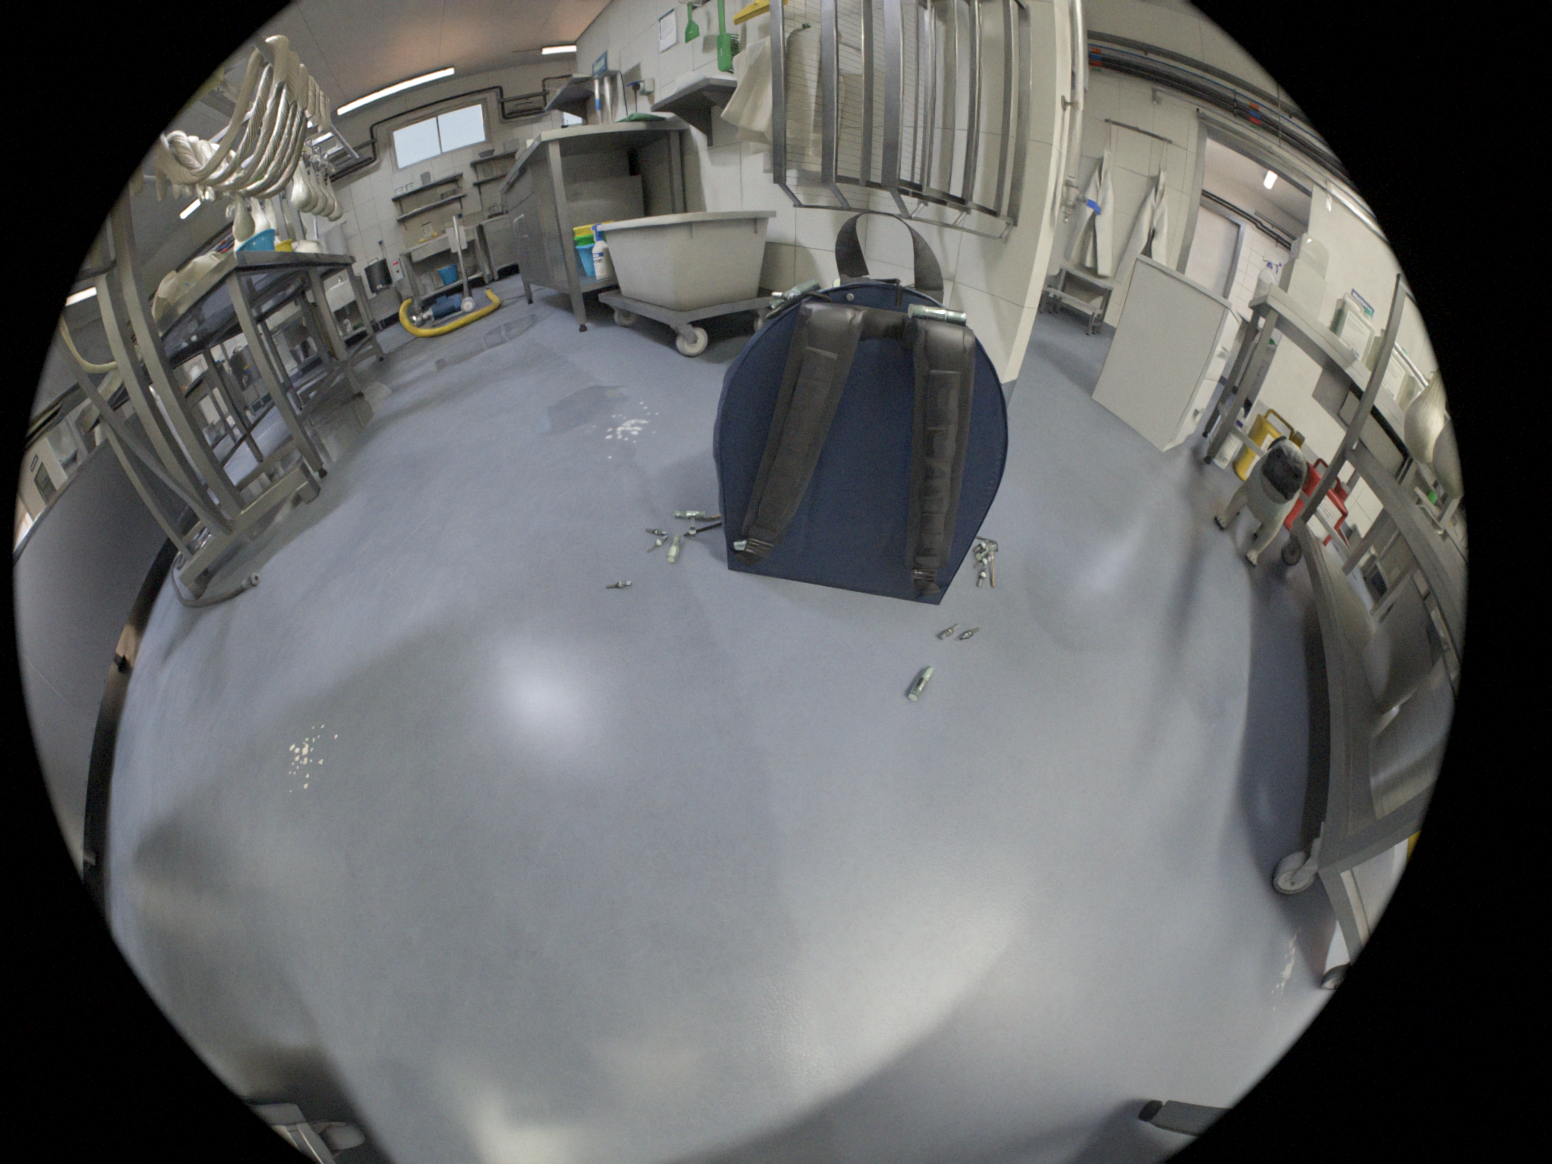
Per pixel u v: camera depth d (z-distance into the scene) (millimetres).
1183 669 424
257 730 368
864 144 378
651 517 672
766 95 561
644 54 795
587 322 1567
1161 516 677
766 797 392
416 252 2969
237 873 185
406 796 362
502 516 694
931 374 280
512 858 335
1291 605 453
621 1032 218
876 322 294
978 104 363
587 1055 193
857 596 558
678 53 718
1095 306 2066
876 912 303
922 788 385
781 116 385
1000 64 259
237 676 429
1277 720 297
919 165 598
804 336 290
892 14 146
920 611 537
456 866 318
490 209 3301
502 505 716
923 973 251
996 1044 170
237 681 421
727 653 507
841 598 556
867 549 495
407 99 1487
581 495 720
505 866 328
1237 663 402
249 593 586
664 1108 155
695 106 830
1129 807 316
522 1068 165
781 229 1054
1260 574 537
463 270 2199
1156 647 460
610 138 977
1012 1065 143
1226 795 267
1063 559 592
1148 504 704
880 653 499
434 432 976
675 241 873
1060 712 421
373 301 3051
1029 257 561
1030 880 295
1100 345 1833
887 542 480
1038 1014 181
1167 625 483
